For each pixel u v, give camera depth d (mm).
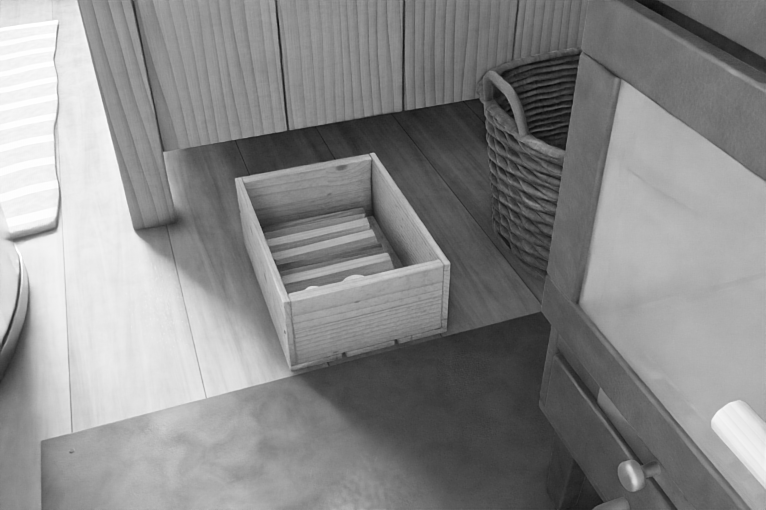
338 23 1196
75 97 1643
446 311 1041
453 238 1237
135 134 1162
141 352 1036
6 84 1681
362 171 1213
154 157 1193
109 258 1199
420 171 1400
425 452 897
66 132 1521
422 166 1414
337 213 1214
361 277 970
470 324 1077
